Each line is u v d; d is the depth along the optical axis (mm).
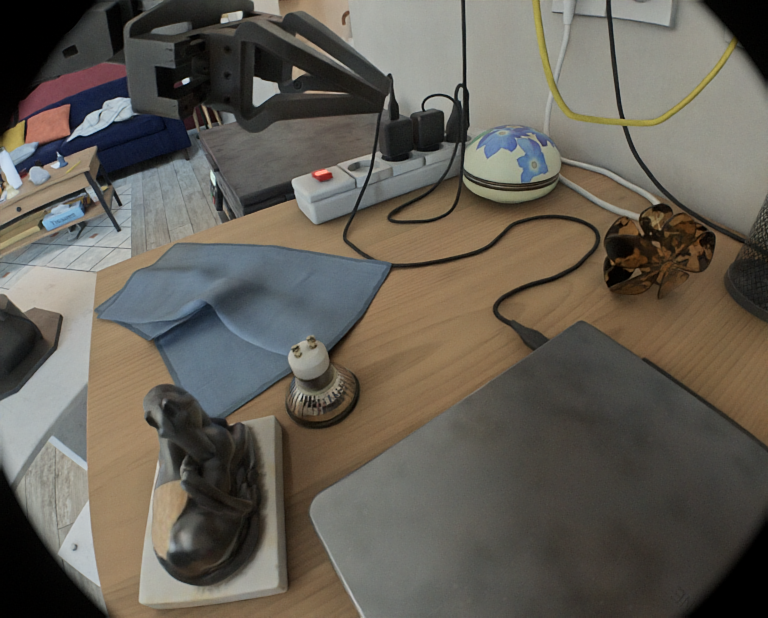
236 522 158
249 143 636
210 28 170
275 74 234
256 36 160
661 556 140
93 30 164
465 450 187
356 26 831
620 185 436
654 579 133
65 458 997
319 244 386
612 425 189
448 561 150
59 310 566
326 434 225
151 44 137
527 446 186
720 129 333
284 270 354
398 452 189
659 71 360
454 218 403
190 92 163
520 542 153
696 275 304
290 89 240
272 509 179
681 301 283
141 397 254
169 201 2318
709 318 267
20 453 365
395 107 408
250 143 635
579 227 372
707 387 223
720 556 133
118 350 292
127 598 156
